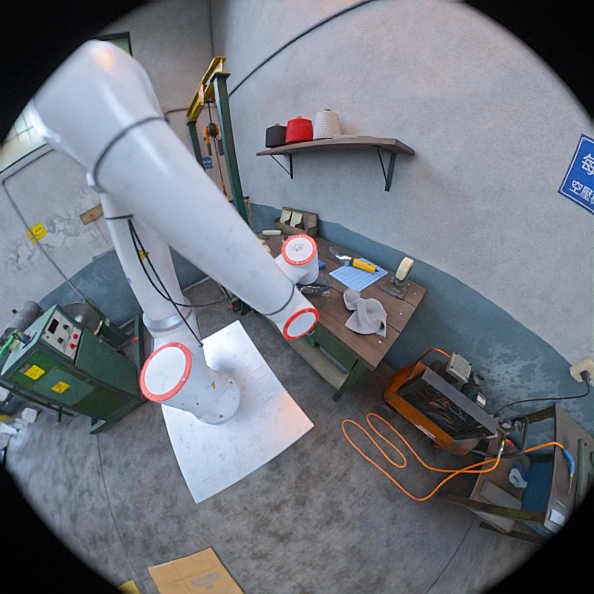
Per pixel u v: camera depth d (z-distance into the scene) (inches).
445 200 17.75
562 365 8.95
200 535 14.47
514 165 7.96
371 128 18.61
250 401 14.70
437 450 27.95
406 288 26.56
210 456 10.55
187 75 22.67
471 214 15.80
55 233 21.76
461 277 21.37
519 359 16.03
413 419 28.10
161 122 2.35
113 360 31.04
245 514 20.40
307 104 22.00
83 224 29.54
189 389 8.70
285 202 46.33
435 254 23.42
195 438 11.51
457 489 18.99
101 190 3.91
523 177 7.82
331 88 17.01
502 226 12.97
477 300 20.42
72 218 25.19
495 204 12.44
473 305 21.33
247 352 18.74
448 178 15.63
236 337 20.24
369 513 20.20
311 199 38.32
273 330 59.10
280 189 44.55
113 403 27.07
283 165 37.87
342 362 24.48
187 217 4.14
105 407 25.16
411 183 20.19
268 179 45.79
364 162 23.59
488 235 15.15
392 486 24.06
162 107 26.49
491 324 19.47
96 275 41.28
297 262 13.22
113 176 2.19
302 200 40.78
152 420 33.37
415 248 25.86
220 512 19.85
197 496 7.70
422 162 16.97
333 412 39.16
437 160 15.24
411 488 22.70
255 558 12.52
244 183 57.69
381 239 30.44
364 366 20.65
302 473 28.39
